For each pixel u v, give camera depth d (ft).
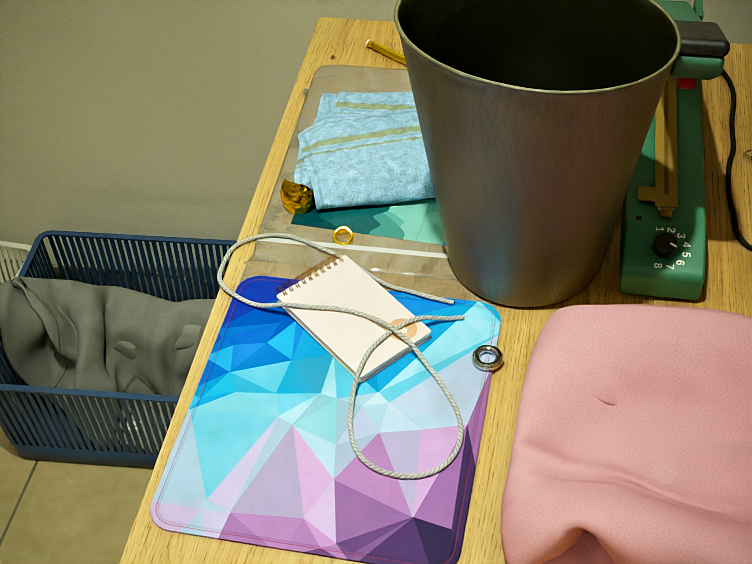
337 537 3.373
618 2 3.617
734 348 3.581
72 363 6.992
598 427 3.527
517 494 3.273
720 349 3.577
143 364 7.053
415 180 4.332
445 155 3.629
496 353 3.807
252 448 3.607
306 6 5.980
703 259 3.913
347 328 3.887
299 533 3.387
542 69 3.939
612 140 3.390
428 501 3.447
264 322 3.977
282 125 4.751
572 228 3.668
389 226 4.299
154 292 7.810
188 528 3.413
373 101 4.726
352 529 3.389
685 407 3.550
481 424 3.638
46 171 7.187
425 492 3.469
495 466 3.537
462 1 3.778
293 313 3.946
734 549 3.029
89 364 6.839
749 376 3.558
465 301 4.009
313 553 3.339
